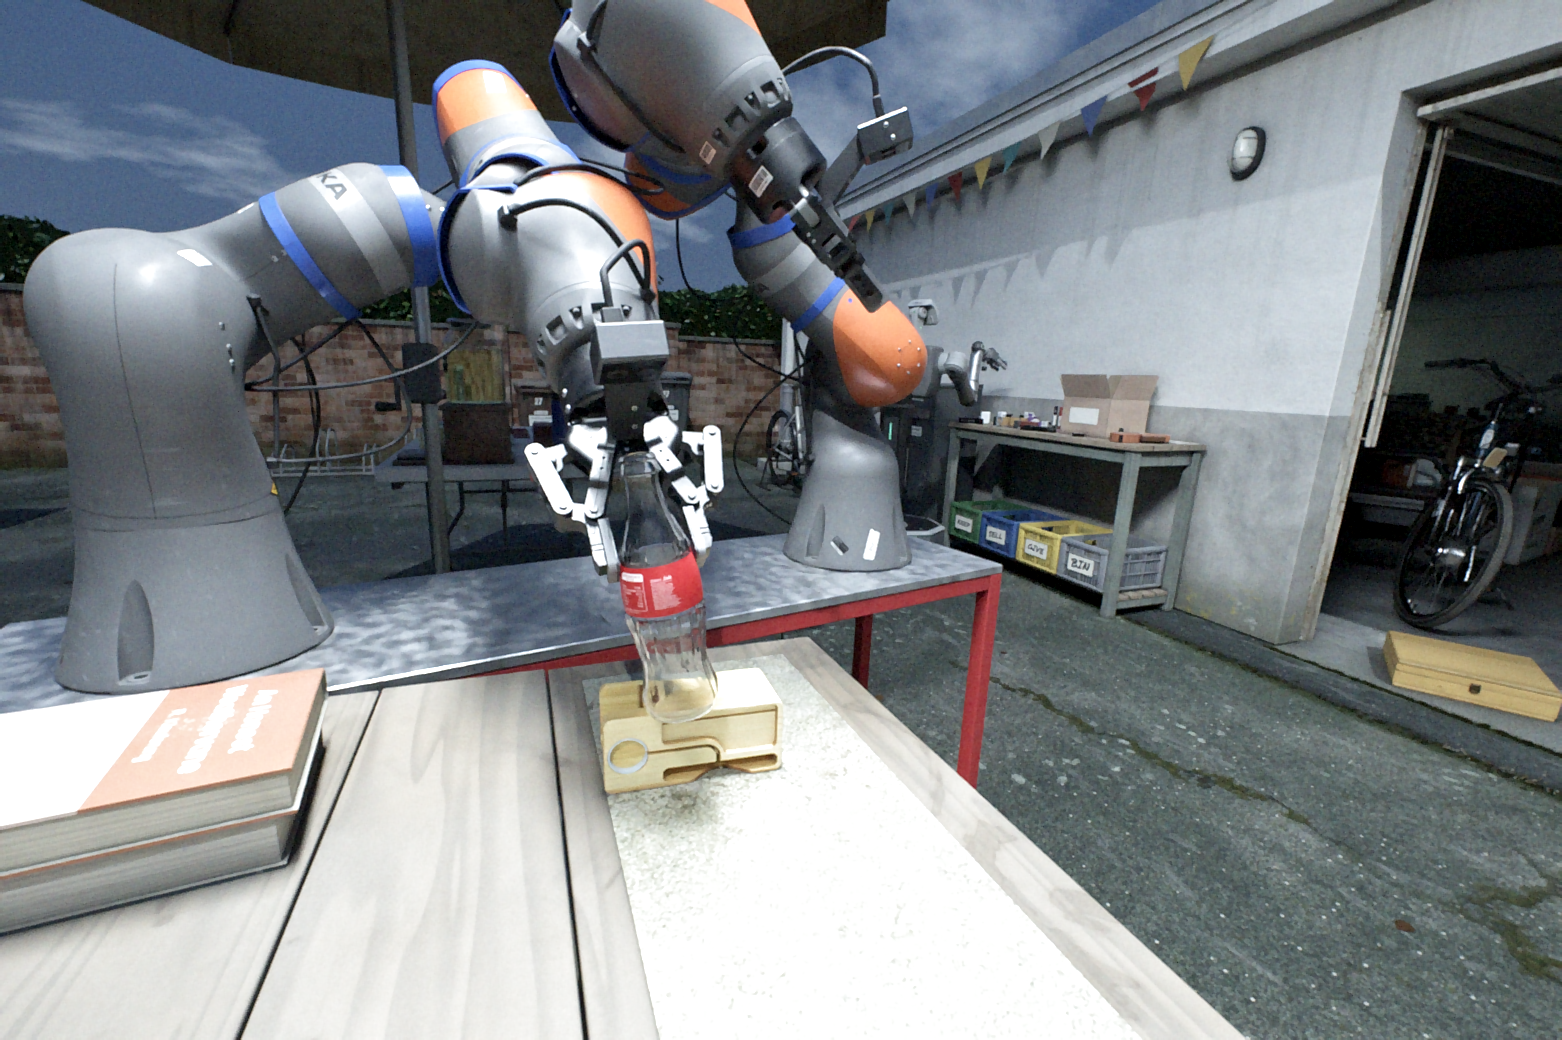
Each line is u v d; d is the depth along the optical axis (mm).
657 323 385
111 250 587
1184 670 2469
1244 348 2793
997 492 4164
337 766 501
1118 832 1561
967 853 428
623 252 414
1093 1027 315
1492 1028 1105
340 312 749
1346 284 2441
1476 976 1203
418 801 463
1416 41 2219
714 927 364
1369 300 2454
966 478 4343
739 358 8114
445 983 328
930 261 4836
